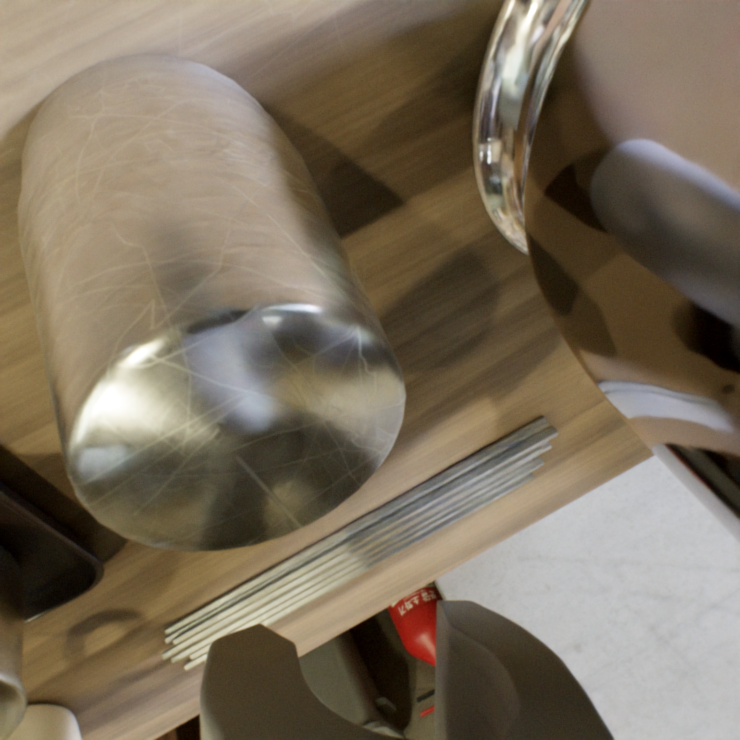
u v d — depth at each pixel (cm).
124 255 8.5
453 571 62.4
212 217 8.9
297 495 10.3
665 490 60.9
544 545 61.2
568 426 32.6
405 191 19.2
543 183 13.9
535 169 14.4
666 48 10.1
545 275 15.1
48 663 27.8
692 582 54.7
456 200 20.2
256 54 15.0
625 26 11.2
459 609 18.7
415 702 155.8
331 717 12.7
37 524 20.5
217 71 14.9
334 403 9.2
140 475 8.5
